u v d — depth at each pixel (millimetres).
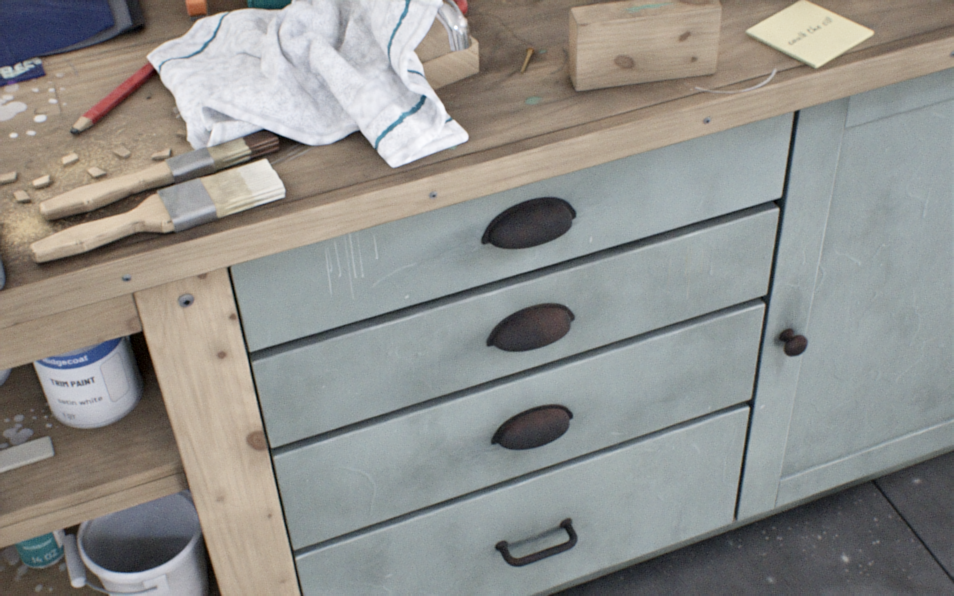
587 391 1528
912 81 1398
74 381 1431
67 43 1357
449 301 1360
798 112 1369
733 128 1345
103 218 1150
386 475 1491
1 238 1136
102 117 1266
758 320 1562
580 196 1326
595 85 1261
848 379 1722
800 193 1446
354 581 1595
